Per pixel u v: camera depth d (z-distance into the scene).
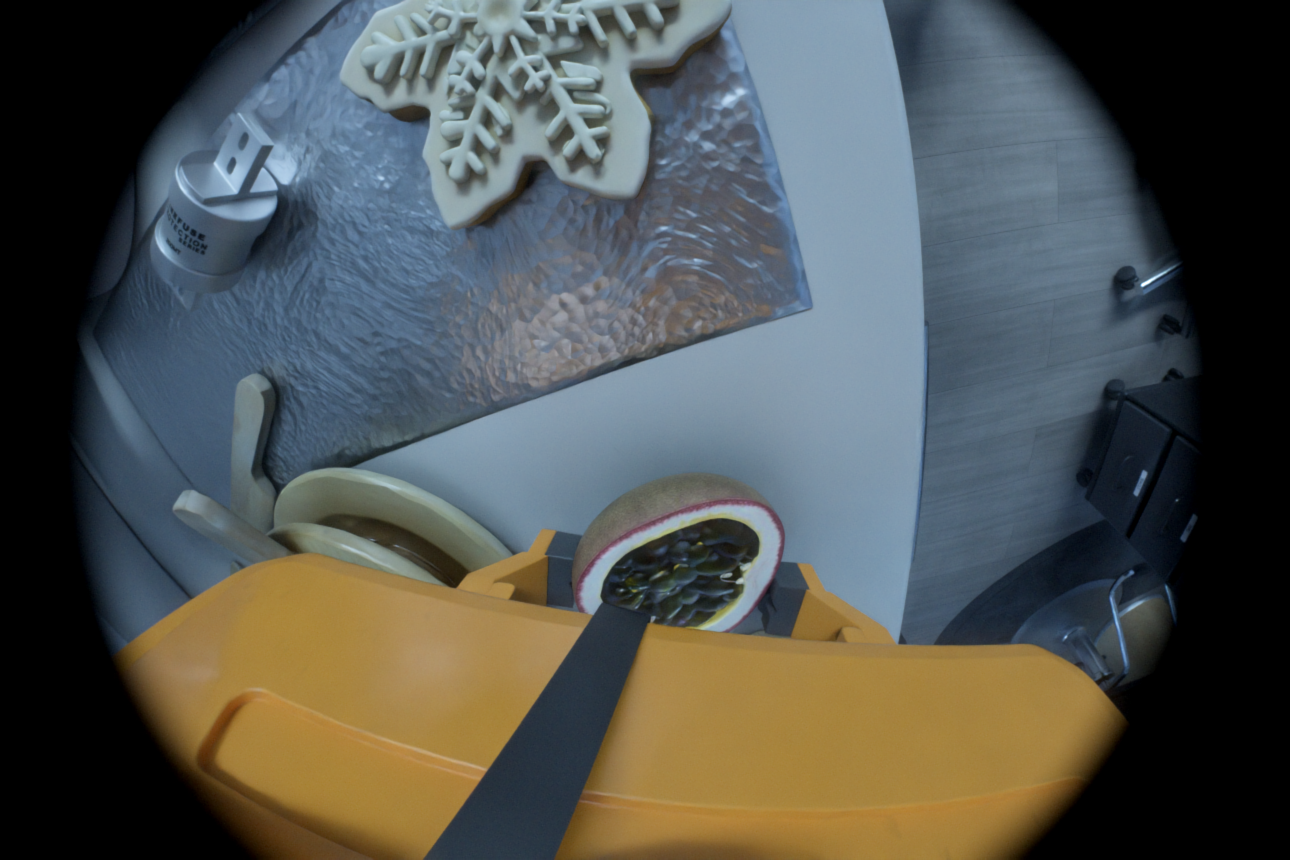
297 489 0.137
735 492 0.102
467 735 0.052
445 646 0.068
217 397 0.135
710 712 0.062
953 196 0.693
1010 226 0.698
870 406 0.111
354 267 0.105
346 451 0.140
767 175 0.085
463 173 0.081
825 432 0.117
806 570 0.122
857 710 0.062
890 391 0.108
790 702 0.064
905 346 0.101
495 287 0.104
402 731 0.051
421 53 0.070
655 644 0.075
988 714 0.059
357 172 0.091
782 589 0.113
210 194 0.072
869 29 0.066
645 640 0.076
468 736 0.052
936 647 0.079
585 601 0.104
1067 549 1.111
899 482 0.123
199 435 0.148
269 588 0.070
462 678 0.062
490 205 0.087
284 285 0.109
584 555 0.101
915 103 0.619
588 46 0.068
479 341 0.113
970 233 0.723
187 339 0.122
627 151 0.078
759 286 0.098
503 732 0.054
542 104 0.075
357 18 0.071
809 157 0.082
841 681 0.069
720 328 0.105
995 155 0.635
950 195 0.694
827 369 0.107
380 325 0.113
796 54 0.071
